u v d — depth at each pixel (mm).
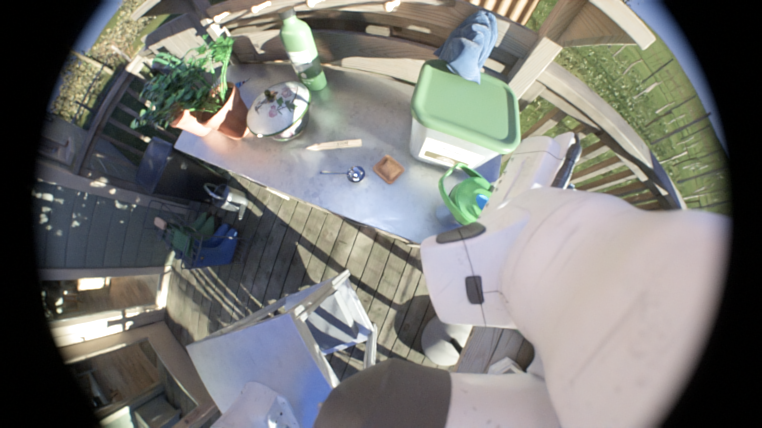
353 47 361
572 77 259
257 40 364
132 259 718
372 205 361
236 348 335
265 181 370
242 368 324
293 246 1168
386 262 1184
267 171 375
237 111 323
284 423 271
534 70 239
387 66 396
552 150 110
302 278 1131
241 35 346
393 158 380
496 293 86
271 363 332
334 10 287
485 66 307
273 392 311
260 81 431
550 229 57
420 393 53
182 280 1092
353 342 924
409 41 317
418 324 1082
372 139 388
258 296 1099
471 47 196
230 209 1095
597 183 476
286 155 381
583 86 256
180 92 185
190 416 481
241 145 389
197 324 1028
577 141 93
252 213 1206
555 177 105
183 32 304
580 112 296
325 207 360
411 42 316
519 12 787
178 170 769
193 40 351
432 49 313
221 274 1119
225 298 1085
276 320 354
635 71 2225
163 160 656
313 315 859
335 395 60
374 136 389
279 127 305
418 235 351
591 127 308
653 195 293
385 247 1173
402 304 1107
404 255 1164
